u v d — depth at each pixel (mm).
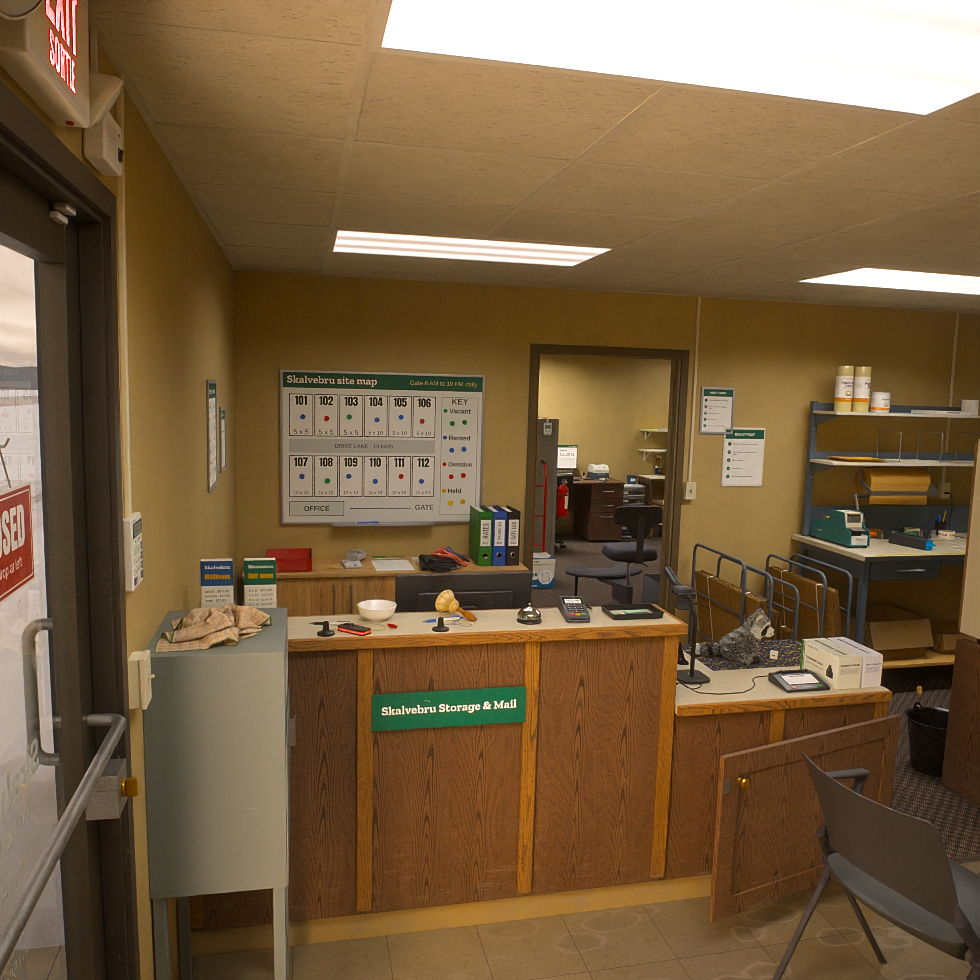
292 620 2708
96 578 1650
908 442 5735
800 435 5538
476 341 4973
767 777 2706
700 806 2926
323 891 2654
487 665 2680
